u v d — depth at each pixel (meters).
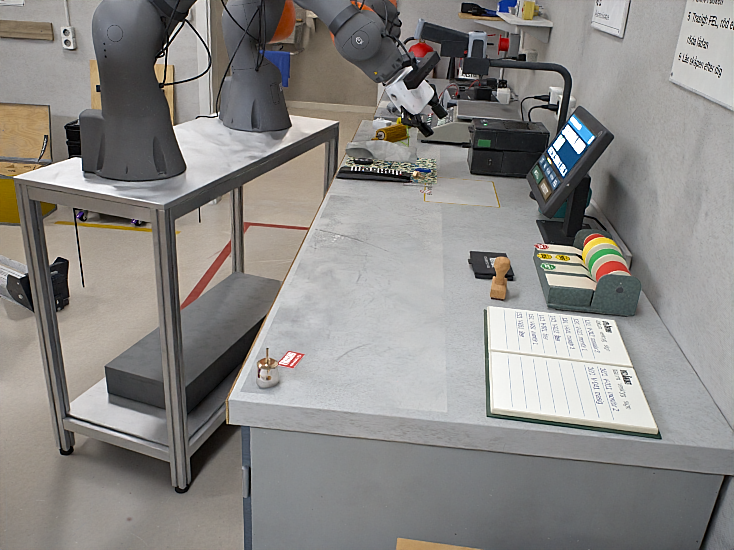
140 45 1.651
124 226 3.886
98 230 3.811
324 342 1.025
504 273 1.187
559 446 0.861
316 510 0.952
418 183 1.809
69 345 2.690
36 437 2.174
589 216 1.478
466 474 0.902
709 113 1.038
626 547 0.926
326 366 0.964
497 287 1.189
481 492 0.912
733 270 0.917
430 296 1.188
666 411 0.907
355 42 1.643
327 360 0.979
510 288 1.236
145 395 2.100
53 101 4.148
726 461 0.847
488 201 1.698
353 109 7.266
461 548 0.786
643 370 0.999
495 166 1.893
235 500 1.969
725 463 0.848
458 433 0.868
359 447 0.901
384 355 1.000
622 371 0.970
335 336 1.043
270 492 0.947
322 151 5.670
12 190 3.722
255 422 0.891
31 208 1.777
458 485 0.911
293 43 6.681
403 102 1.748
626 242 1.385
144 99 1.722
